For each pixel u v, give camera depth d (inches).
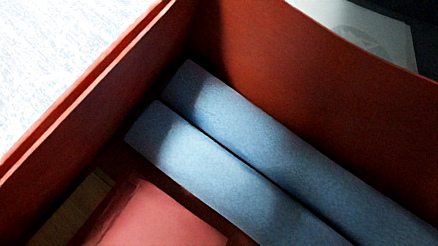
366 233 7.26
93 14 28.11
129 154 11.09
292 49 7.38
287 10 6.53
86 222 8.10
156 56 8.38
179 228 7.58
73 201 8.70
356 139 7.79
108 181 9.79
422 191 7.55
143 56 7.01
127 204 8.43
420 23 14.70
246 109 9.58
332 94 7.22
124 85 7.18
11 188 4.65
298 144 8.63
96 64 5.50
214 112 9.75
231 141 9.54
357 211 7.33
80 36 26.57
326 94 7.43
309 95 8.12
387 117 6.31
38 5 29.17
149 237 7.50
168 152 8.94
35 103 22.66
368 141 7.46
